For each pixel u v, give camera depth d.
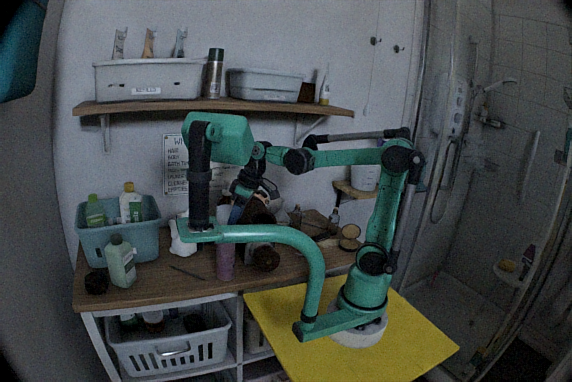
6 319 0.260
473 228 2.000
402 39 1.234
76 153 0.765
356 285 0.589
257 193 0.906
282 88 0.866
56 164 0.736
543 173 1.463
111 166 0.845
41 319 0.427
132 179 0.898
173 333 0.996
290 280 0.903
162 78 0.679
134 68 0.631
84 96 0.719
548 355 1.296
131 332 0.941
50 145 0.683
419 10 1.210
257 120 1.051
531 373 1.219
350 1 1.036
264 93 0.843
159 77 0.674
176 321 1.047
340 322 0.564
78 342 0.677
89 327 0.610
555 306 1.246
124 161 0.864
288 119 1.110
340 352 0.592
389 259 0.523
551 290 1.392
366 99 1.255
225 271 0.778
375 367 0.552
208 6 0.807
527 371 1.248
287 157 0.622
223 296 0.800
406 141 0.513
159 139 0.902
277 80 0.845
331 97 1.165
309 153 0.621
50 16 0.463
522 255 1.483
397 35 1.212
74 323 0.701
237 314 0.849
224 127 0.386
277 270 0.870
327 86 0.989
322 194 1.320
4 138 0.334
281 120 1.097
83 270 0.691
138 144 0.870
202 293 0.737
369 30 1.132
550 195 1.424
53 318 0.512
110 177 0.855
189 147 0.364
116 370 0.702
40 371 0.319
